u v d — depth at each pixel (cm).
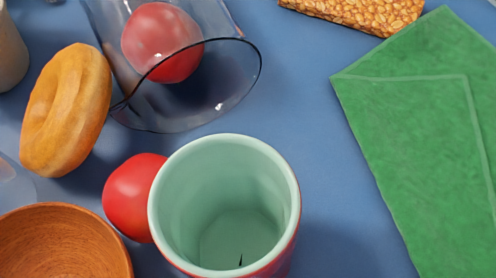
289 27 47.1
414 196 38.4
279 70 45.2
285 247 26.6
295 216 27.1
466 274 36.1
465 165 39.8
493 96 42.5
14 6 50.3
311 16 47.5
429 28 45.0
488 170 39.5
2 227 35.7
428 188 39.0
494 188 39.1
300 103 43.6
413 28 44.3
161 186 28.7
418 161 40.1
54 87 40.4
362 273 37.3
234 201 36.7
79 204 40.9
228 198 36.2
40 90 41.0
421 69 44.0
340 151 41.5
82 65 36.6
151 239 36.2
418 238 36.9
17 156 43.1
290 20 47.5
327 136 42.1
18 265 37.2
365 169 40.7
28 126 40.1
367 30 45.7
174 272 38.1
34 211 35.8
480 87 42.9
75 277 37.7
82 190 41.4
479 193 38.8
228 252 37.9
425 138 41.0
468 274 36.1
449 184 39.2
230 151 30.6
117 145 43.0
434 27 45.2
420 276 36.1
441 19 45.8
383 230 38.5
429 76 43.4
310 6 46.4
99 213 40.5
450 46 44.8
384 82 43.4
